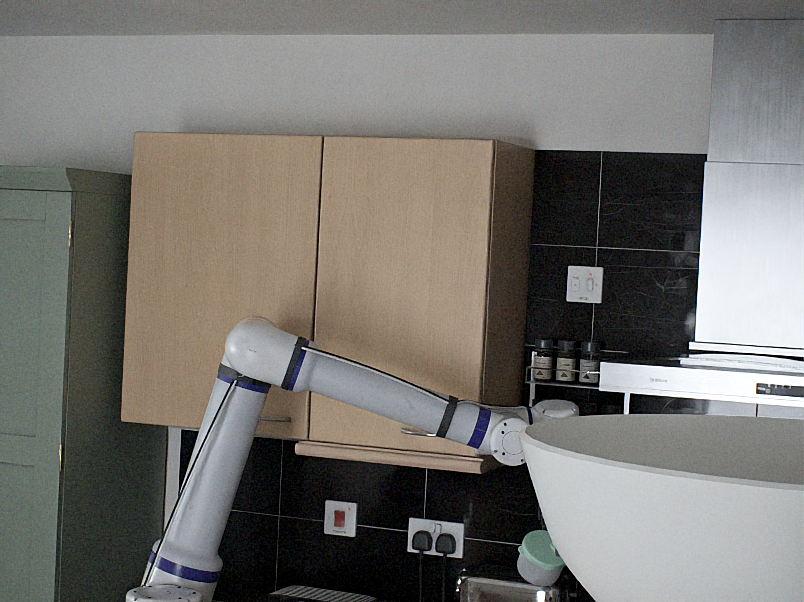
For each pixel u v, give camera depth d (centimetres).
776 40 342.3
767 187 342.9
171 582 339.0
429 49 397.2
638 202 377.1
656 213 375.5
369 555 403.1
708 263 347.7
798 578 63.9
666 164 374.6
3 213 382.6
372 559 402.8
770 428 90.2
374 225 367.9
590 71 382.1
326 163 372.2
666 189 374.6
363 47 403.7
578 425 85.5
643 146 377.5
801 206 340.2
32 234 380.5
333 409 372.0
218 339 383.0
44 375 378.7
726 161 346.5
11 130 442.9
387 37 401.3
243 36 416.1
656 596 68.1
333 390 330.3
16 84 442.1
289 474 411.2
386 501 401.3
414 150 364.1
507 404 377.9
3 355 383.9
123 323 400.2
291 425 376.0
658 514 66.1
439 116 396.3
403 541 399.7
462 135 394.2
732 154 345.9
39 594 379.7
